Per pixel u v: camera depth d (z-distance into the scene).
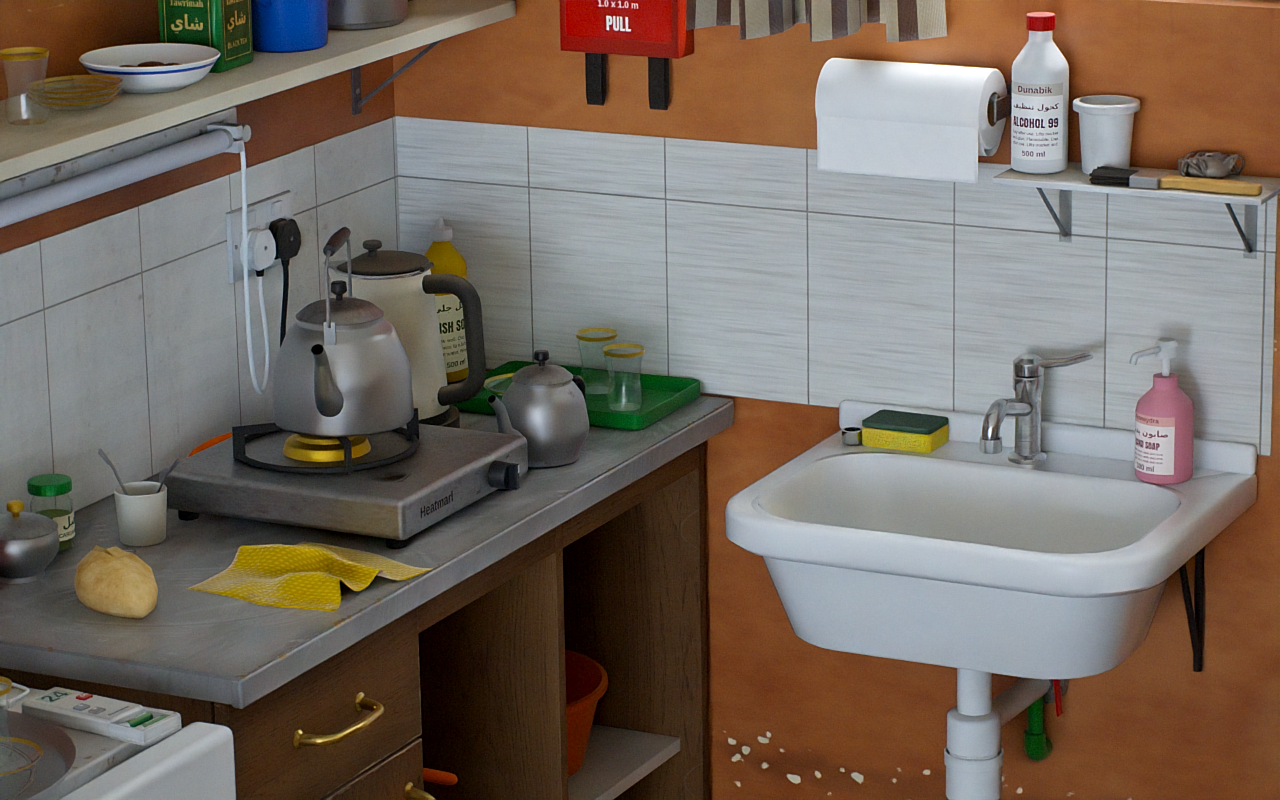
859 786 4.941
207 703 3.885
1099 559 4.256
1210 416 4.594
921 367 4.752
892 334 4.760
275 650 3.934
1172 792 4.741
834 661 4.914
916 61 4.661
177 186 4.564
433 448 4.441
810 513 4.612
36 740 3.701
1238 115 4.491
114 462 4.494
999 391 4.712
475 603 4.621
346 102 4.901
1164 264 4.574
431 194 5.015
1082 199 4.601
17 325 4.290
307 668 3.969
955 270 4.700
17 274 4.281
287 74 4.368
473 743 4.672
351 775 4.123
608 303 4.933
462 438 4.481
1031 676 4.363
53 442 4.377
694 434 4.773
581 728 4.837
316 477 4.331
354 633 4.050
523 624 4.597
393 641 4.178
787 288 4.811
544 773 4.635
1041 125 4.508
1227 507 4.486
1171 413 4.509
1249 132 4.490
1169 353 4.511
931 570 4.329
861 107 4.583
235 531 4.346
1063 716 4.784
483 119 4.957
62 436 4.392
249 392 4.751
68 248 4.365
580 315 4.957
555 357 4.989
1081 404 4.666
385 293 4.639
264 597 4.096
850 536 4.368
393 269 4.641
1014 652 4.355
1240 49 4.470
